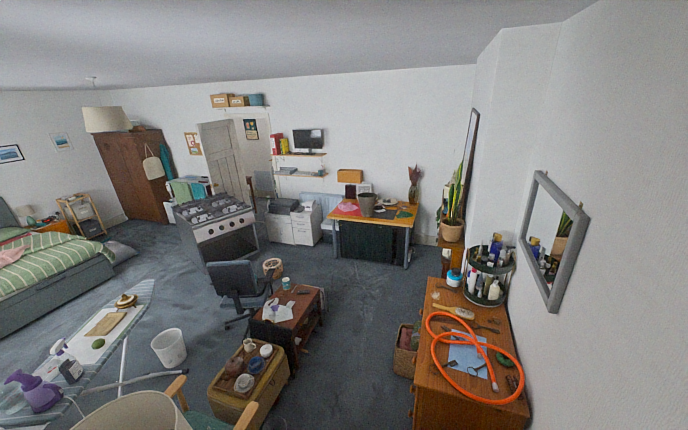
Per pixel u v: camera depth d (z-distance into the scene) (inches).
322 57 79.00
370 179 170.92
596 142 32.62
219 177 182.16
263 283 116.54
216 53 62.82
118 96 211.81
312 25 41.21
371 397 89.70
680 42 21.78
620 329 25.32
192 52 59.91
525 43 50.00
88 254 143.42
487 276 64.14
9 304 118.76
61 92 186.99
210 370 101.16
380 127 156.22
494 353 52.27
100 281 150.35
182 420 32.09
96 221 202.90
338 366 100.35
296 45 57.49
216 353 107.78
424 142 151.66
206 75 121.48
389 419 83.48
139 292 88.76
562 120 43.12
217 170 179.99
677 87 21.63
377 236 150.81
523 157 57.35
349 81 151.76
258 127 243.06
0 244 148.22
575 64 40.47
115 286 149.99
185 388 95.28
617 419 24.55
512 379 47.52
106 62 68.47
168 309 131.65
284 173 178.21
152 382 97.86
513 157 57.95
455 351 53.00
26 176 175.11
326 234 179.54
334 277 148.70
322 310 126.54
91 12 30.55
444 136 147.09
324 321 120.40
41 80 107.57
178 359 105.97
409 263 157.52
